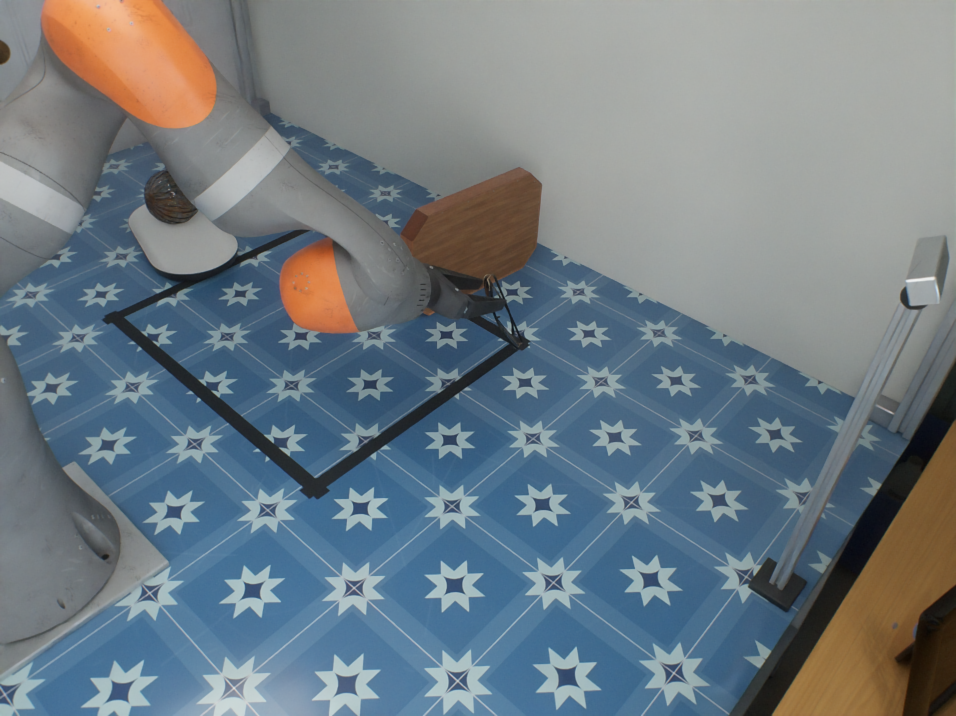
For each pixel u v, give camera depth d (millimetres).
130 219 1737
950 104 1086
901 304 780
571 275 1673
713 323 1541
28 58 1958
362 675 983
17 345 1442
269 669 984
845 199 1249
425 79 1764
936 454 1202
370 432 1303
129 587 1054
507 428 1320
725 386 1419
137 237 1684
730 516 1193
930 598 1006
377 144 1990
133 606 1045
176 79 834
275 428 1303
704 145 1373
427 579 1092
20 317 1504
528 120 1617
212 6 2257
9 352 858
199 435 1285
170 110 846
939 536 1083
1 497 890
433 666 995
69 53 809
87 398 1342
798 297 1388
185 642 1008
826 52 1164
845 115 1188
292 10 1969
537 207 1615
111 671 975
